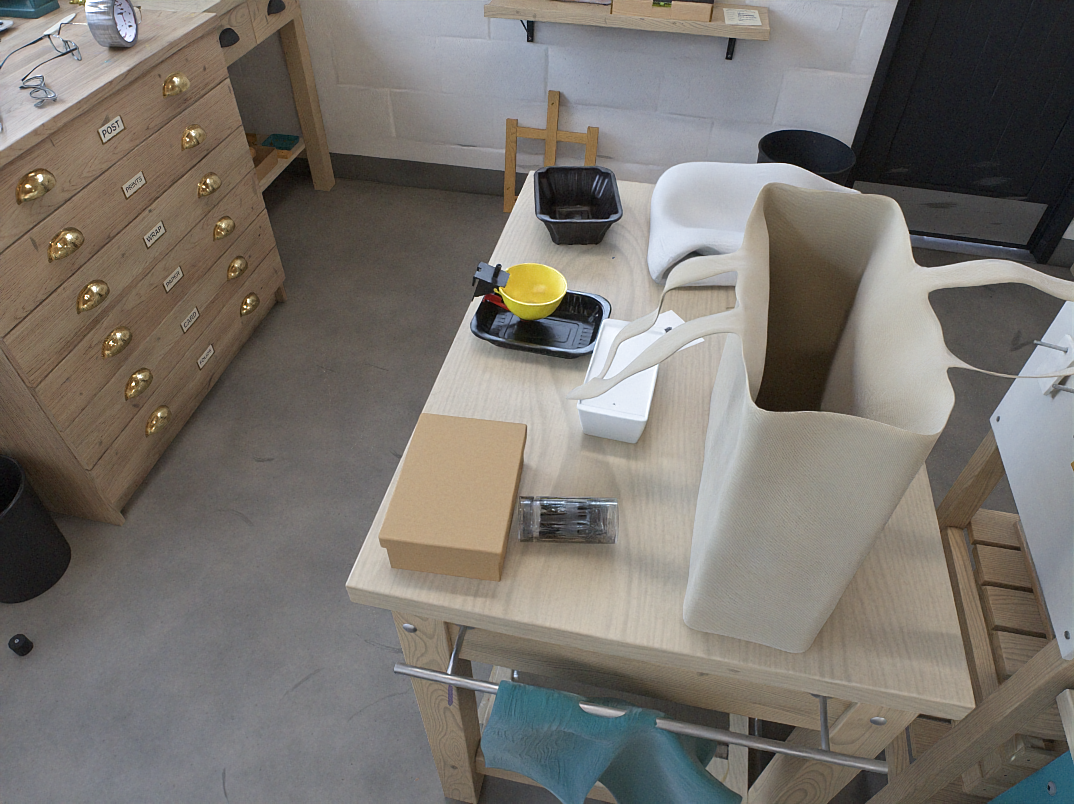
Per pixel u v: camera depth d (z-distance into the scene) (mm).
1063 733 844
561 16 2116
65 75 1480
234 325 2081
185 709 1443
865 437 503
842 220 739
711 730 732
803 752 717
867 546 566
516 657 858
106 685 1474
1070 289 616
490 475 784
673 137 2567
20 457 1621
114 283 1582
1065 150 2376
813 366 885
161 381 1795
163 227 1711
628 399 876
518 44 2450
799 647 690
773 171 1228
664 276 1127
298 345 2236
